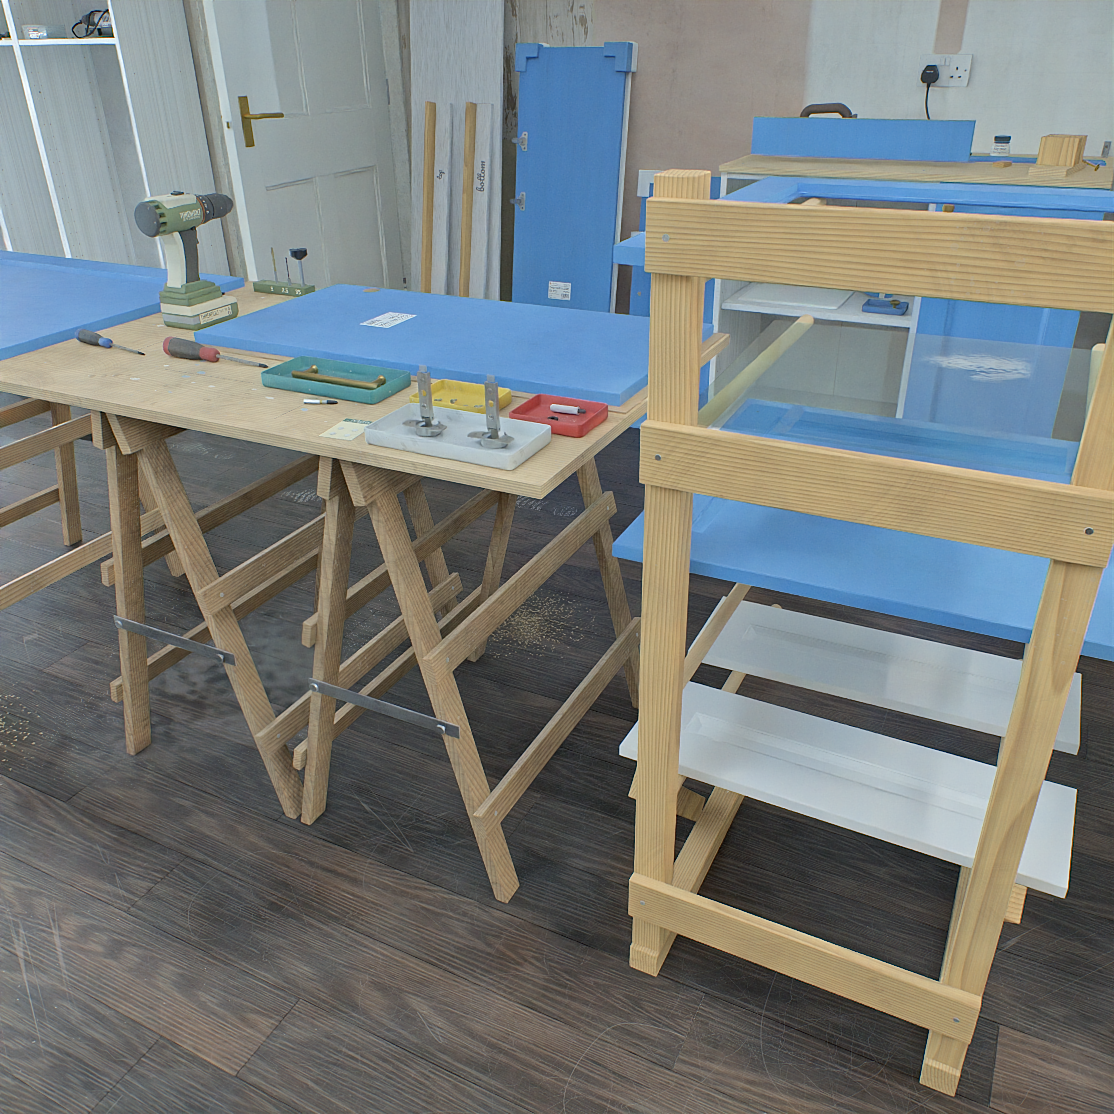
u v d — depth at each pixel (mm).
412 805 1789
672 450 1047
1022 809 1062
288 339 1621
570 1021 1393
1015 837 1081
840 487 978
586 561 2598
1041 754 1024
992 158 2758
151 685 2135
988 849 1104
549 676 2138
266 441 1310
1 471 3215
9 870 1666
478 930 1537
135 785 1850
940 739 1927
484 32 3366
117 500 1590
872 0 2907
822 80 3060
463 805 1786
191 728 2000
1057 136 2503
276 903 1592
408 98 3731
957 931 1177
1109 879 1605
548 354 1519
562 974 1462
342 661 2204
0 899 1610
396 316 1738
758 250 914
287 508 2923
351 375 1504
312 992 1443
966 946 1178
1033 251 811
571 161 3408
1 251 2358
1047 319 2577
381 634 1955
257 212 3268
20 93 4462
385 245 3932
